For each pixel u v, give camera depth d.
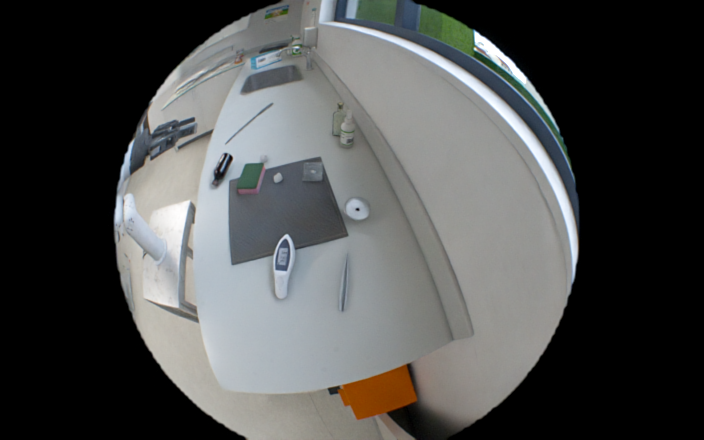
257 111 0.805
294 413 0.900
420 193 0.510
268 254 0.501
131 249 1.246
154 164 1.887
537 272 0.193
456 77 0.236
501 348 0.259
